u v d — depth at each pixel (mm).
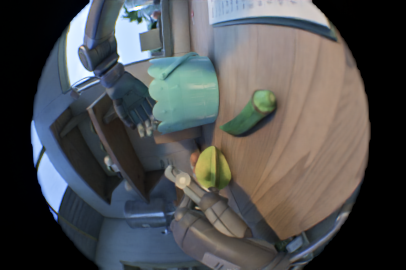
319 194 58
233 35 138
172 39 392
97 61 156
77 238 426
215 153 249
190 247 98
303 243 527
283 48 74
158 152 673
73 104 385
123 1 77
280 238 96
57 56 199
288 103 88
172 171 162
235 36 135
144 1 462
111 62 180
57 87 292
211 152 272
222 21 138
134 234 975
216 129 309
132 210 688
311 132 69
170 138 477
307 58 55
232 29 134
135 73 428
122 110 273
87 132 488
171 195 953
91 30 88
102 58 165
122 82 219
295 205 84
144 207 719
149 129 329
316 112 62
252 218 175
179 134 479
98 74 175
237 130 156
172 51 420
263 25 82
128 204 728
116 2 67
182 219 113
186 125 272
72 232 410
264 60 102
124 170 445
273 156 119
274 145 116
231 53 159
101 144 460
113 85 212
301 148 81
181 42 407
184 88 219
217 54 207
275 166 117
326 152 55
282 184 106
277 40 76
